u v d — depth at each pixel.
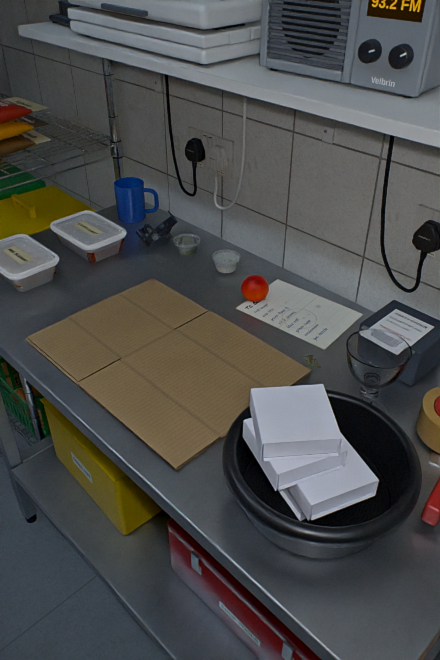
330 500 0.728
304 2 0.775
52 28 1.152
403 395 0.966
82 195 1.855
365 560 0.725
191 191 1.443
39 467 1.645
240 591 1.151
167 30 0.893
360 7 0.727
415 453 0.756
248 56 0.944
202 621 1.293
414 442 0.883
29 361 1.039
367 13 0.723
